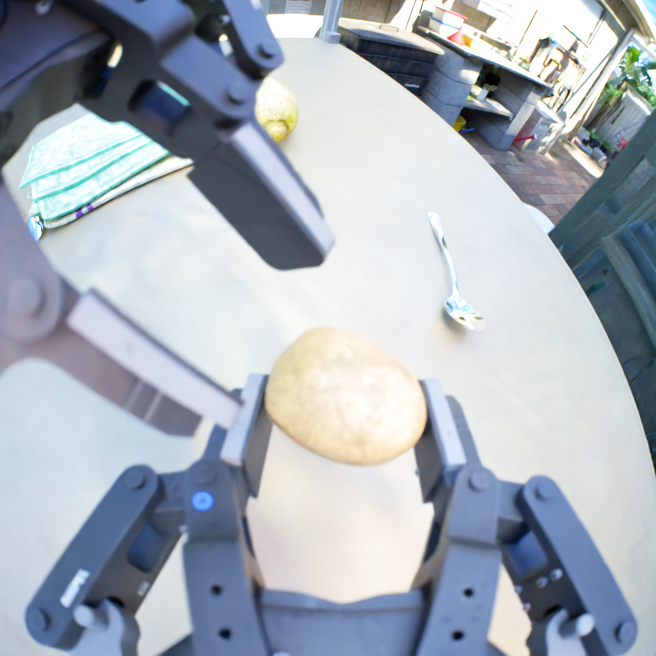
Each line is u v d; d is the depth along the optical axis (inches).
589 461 8.20
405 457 7.51
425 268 10.20
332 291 9.17
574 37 54.69
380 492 7.03
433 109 65.78
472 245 11.21
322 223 2.84
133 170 9.21
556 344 10.05
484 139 87.37
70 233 8.47
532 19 49.58
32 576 3.82
